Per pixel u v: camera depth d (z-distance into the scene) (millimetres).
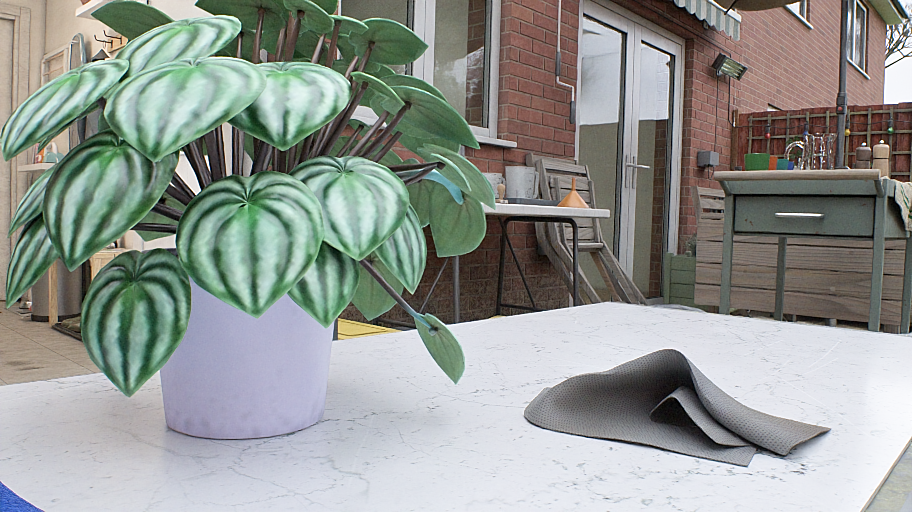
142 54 303
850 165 5173
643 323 771
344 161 310
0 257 4669
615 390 402
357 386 452
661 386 415
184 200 319
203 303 324
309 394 357
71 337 3483
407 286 310
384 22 357
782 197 1962
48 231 272
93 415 365
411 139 454
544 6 3674
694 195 3803
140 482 278
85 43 4177
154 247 3202
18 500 206
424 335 405
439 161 306
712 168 5502
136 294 278
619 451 337
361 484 286
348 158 313
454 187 394
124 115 255
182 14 2998
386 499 272
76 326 3586
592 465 316
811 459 328
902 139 4916
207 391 331
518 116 3558
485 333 676
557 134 3830
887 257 2512
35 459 296
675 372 403
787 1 4148
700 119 5274
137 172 267
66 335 3532
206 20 318
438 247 442
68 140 4405
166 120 250
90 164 275
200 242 266
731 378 503
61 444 317
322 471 299
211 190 278
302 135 280
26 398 391
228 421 333
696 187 3793
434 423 376
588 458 326
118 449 315
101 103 304
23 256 306
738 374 517
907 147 4900
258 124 278
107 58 3924
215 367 329
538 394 440
